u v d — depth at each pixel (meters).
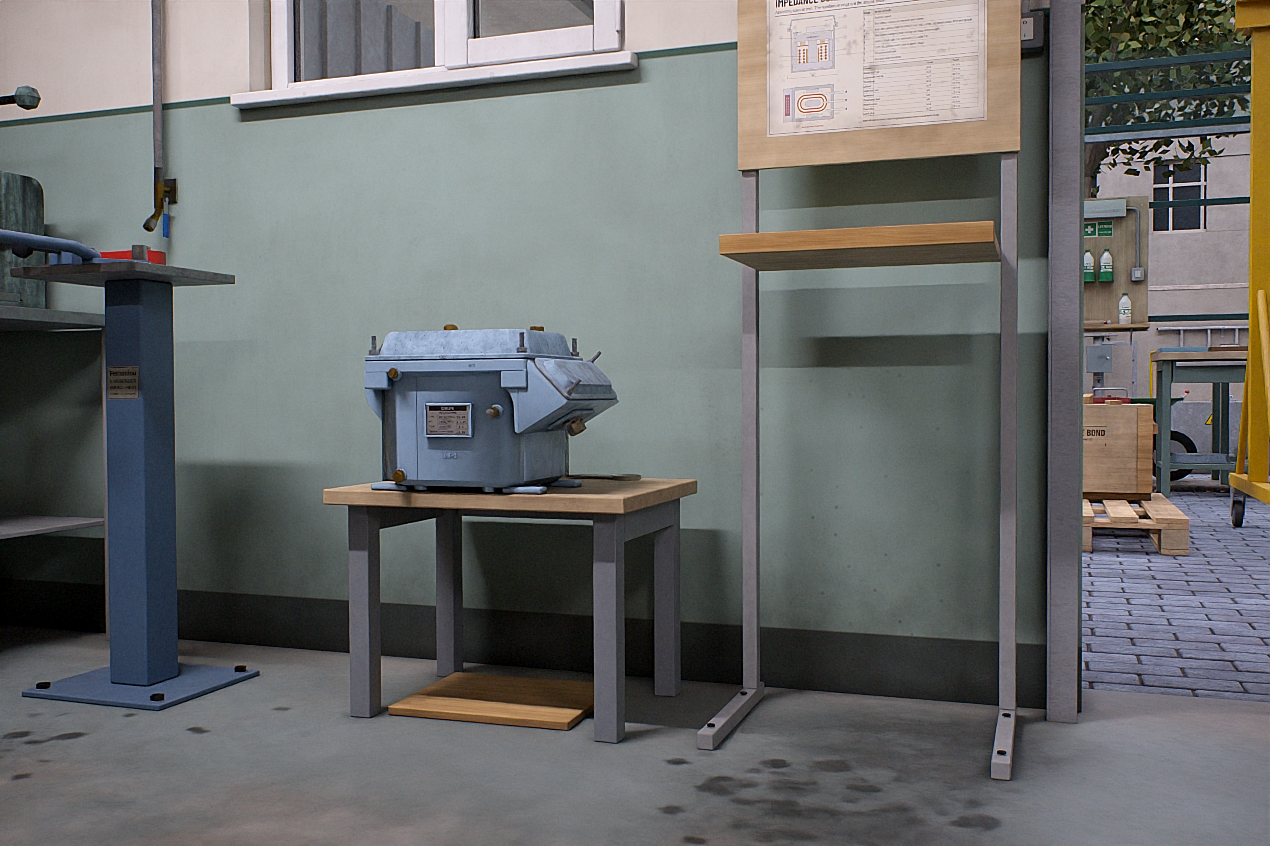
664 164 2.564
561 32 2.705
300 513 2.902
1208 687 2.498
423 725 2.233
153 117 2.963
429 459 2.163
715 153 2.524
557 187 2.650
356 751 2.071
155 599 2.510
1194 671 2.645
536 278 2.673
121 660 2.508
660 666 2.442
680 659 2.579
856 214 2.427
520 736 2.158
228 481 2.973
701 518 2.555
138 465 2.479
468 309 2.733
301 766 1.988
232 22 2.934
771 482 2.501
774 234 2.054
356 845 1.638
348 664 2.743
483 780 1.912
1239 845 1.624
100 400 3.104
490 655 2.736
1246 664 2.705
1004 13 2.172
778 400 2.491
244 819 1.740
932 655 2.397
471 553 2.746
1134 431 5.246
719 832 1.681
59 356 3.147
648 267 2.582
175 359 3.019
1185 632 3.078
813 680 2.481
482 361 2.102
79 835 1.680
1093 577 4.003
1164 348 6.985
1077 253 2.204
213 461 2.987
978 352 2.352
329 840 1.657
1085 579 3.963
